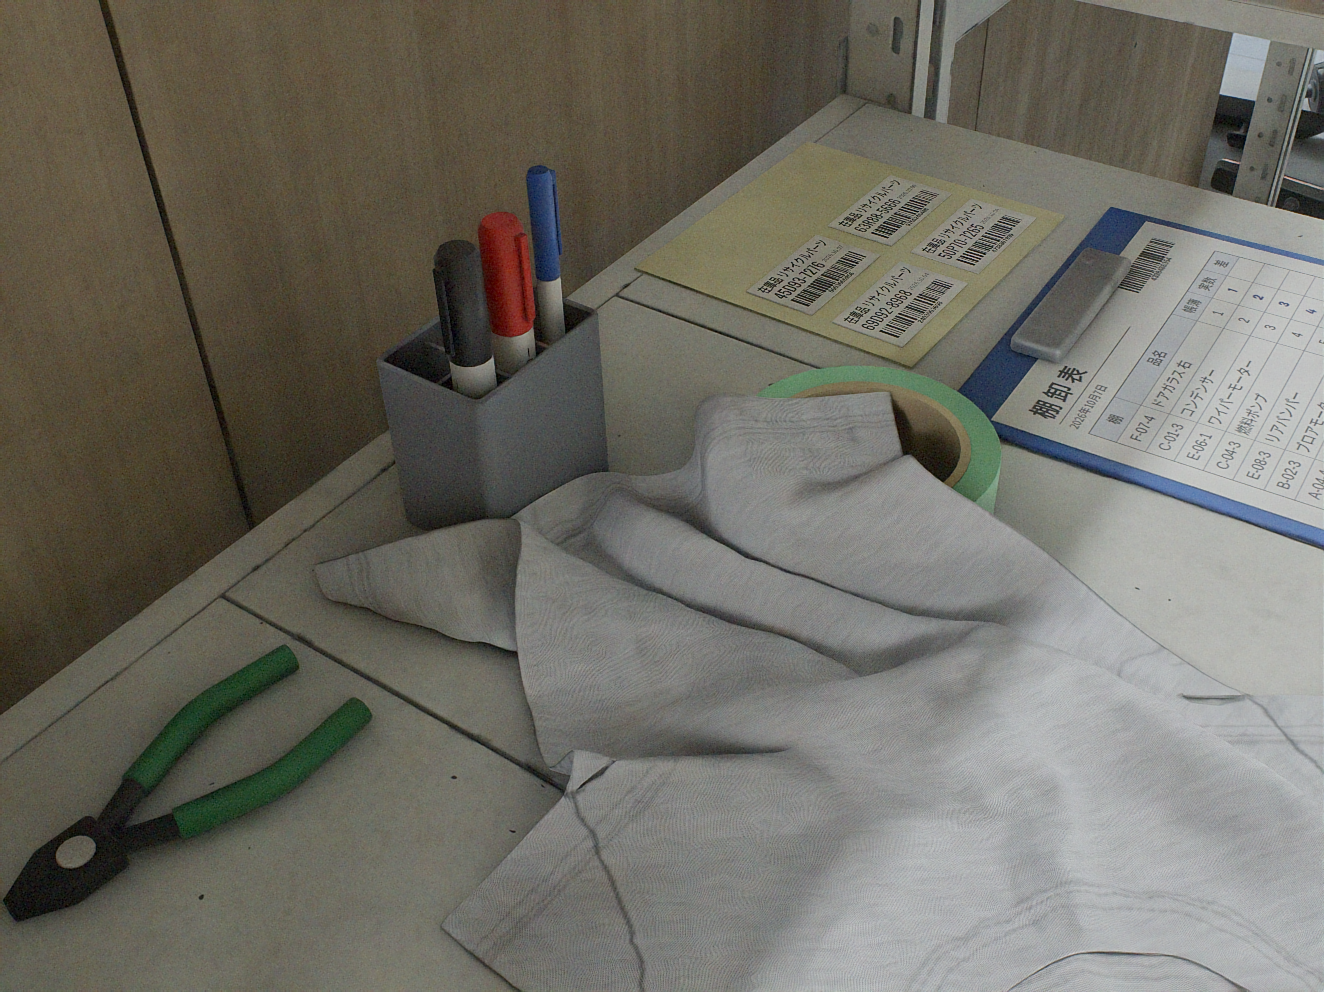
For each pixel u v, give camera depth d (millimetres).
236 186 630
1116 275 737
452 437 568
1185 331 712
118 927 475
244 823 506
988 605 560
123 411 623
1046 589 556
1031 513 618
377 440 672
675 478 633
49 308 574
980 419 587
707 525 603
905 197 826
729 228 807
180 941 470
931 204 819
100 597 649
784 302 746
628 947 460
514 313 558
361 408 751
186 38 582
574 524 614
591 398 611
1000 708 498
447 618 564
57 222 563
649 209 910
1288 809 466
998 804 486
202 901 482
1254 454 637
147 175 590
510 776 518
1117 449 643
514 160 782
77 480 615
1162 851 480
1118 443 646
